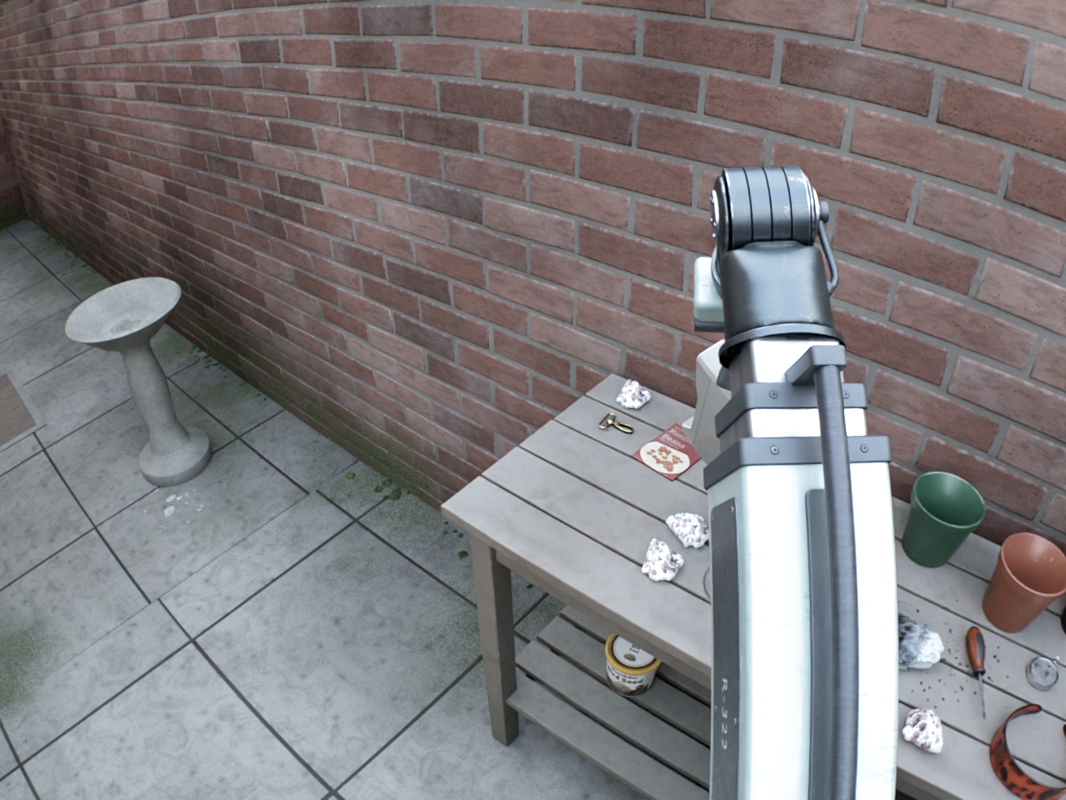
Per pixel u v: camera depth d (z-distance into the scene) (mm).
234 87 1747
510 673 1304
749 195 434
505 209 1324
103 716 1460
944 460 963
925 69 727
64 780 1297
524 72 1135
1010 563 840
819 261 424
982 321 833
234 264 2239
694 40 917
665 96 995
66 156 3168
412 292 1651
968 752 672
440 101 1292
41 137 3417
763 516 363
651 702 1328
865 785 320
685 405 1244
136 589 1806
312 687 1586
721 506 411
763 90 890
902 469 1023
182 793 1322
